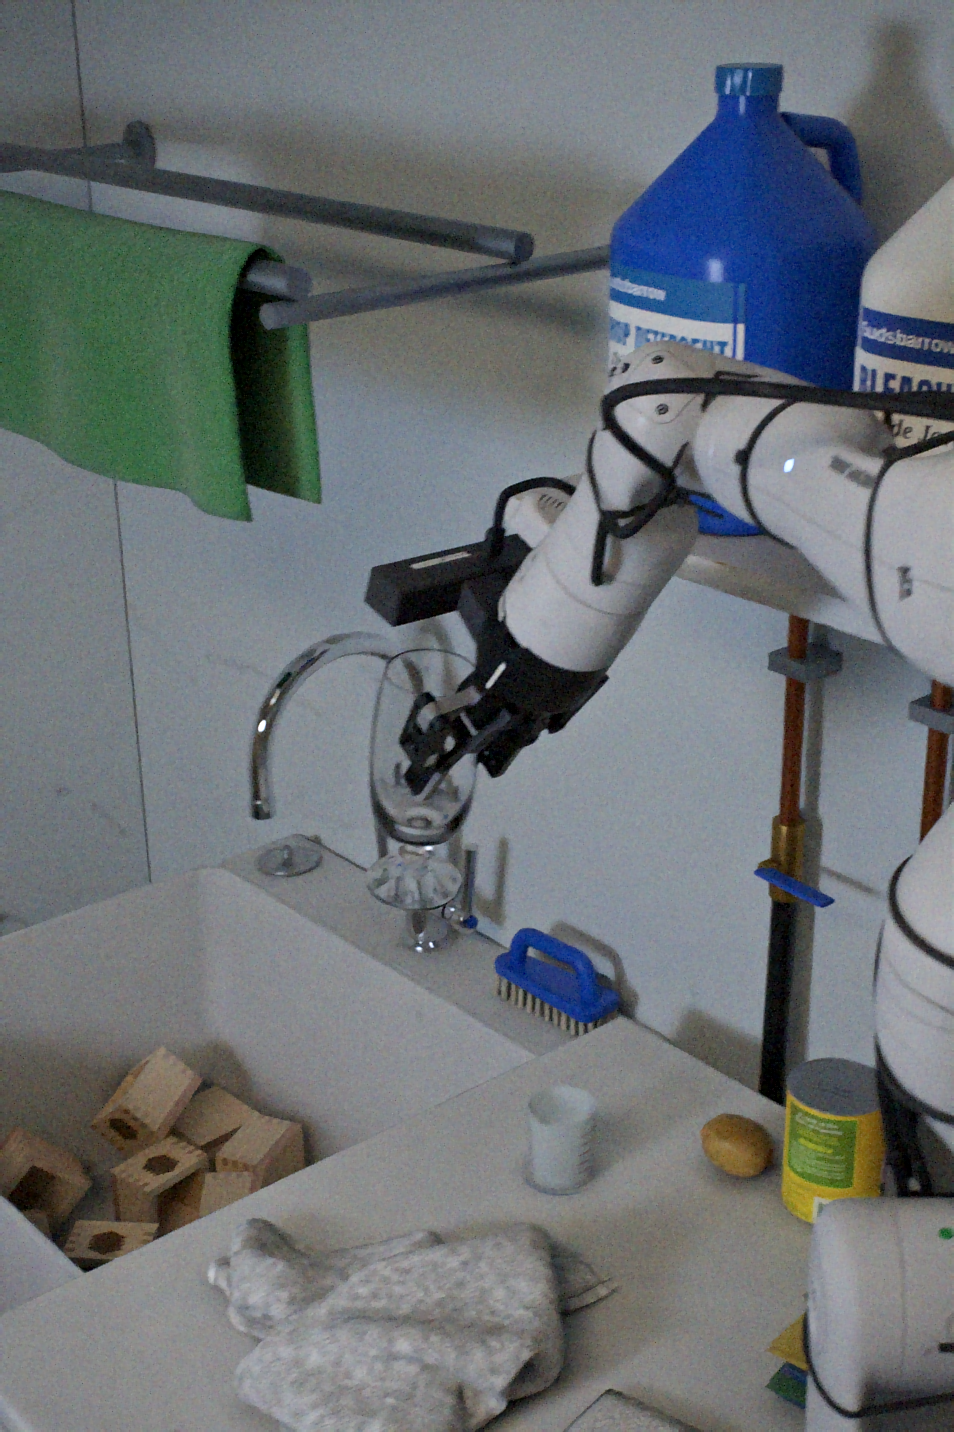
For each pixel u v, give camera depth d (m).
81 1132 2.216
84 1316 1.421
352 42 1.871
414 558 1.203
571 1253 1.466
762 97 1.297
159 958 2.227
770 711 1.684
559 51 1.668
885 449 0.750
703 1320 1.405
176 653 2.435
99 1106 2.223
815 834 1.682
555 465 1.810
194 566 2.347
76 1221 2.018
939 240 1.161
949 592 0.708
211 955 2.268
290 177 2.001
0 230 1.594
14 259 1.580
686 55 1.563
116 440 1.528
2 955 2.097
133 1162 2.111
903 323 1.173
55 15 2.215
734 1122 1.549
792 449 0.857
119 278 1.470
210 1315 1.420
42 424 1.625
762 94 1.293
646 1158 1.582
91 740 2.526
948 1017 0.832
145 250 1.451
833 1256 0.962
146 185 1.815
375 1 1.830
